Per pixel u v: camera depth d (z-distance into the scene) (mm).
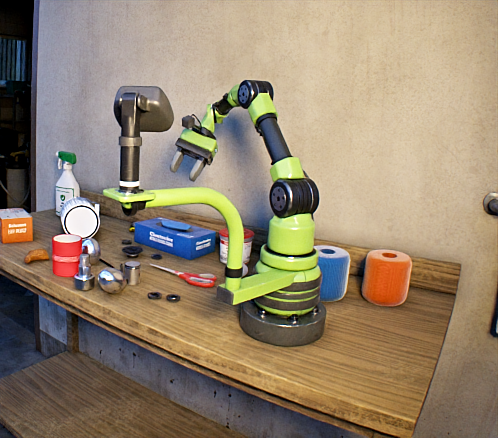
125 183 651
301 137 1311
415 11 1071
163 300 1033
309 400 670
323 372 713
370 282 985
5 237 1406
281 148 907
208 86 1523
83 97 1943
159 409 1562
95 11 1876
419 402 595
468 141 998
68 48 2000
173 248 1362
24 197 5118
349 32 1197
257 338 838
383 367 710
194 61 1556
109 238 1514
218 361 791
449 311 902
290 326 806
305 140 1302
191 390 1611
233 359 772
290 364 747
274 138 923
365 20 1164
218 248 1430
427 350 749
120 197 629
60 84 2045
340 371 712
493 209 915
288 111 1335
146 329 908
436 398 1032
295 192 836
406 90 1101
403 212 1115
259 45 1389
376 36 1147
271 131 933
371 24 1154
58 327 2148
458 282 1013
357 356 756
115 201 1781
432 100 1057
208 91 1524
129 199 629
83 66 1937
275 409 1374
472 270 990
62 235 1221
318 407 658
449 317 875
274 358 770
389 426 578
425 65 1064
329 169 1256
